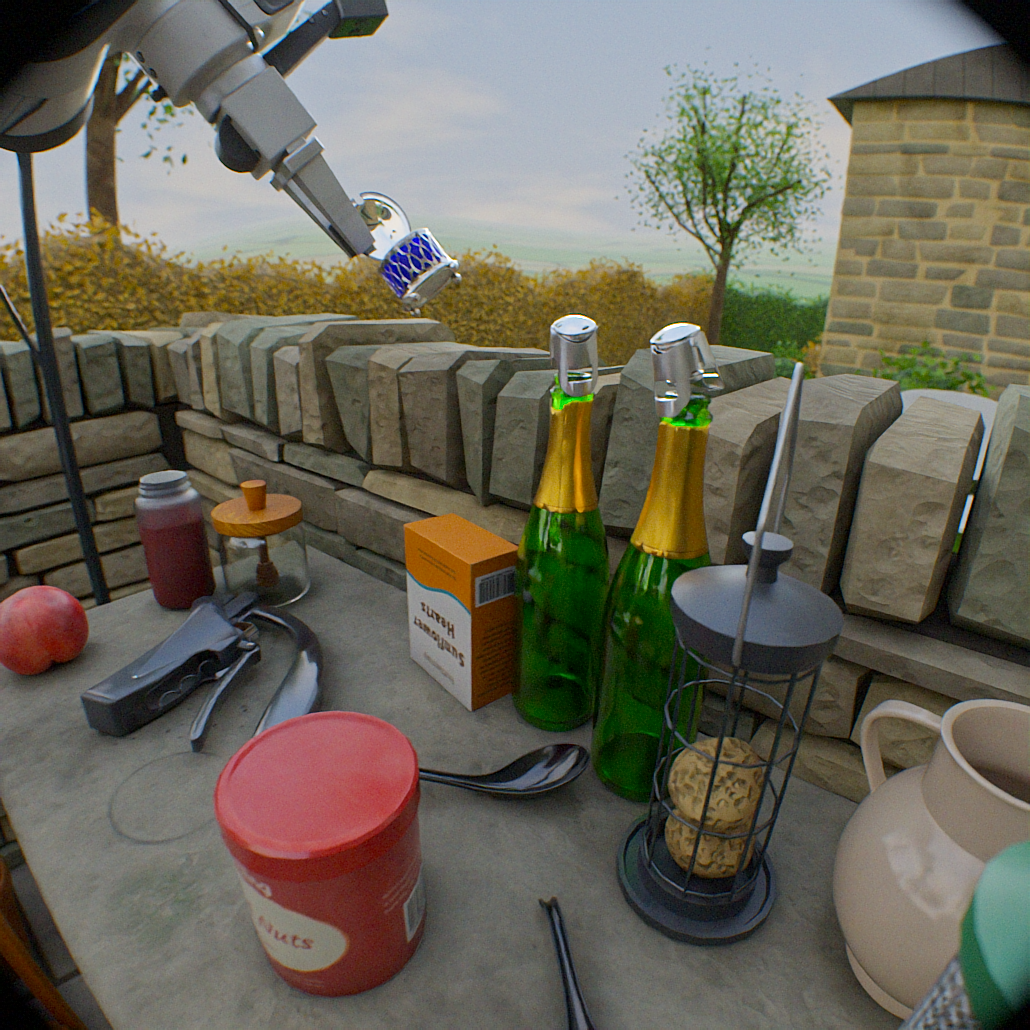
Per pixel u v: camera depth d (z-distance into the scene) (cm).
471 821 42.4
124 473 115.2
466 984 31.3
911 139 315.1
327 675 58.1
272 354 90.1
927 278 333.4
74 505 86.7
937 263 327.8
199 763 46.1
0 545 99.7
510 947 33.6
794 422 29.0
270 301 483.0
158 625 65.2
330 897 26.8
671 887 36.5
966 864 24.6
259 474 98.2
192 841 39.1
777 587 28.9
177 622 66.0
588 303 822.8
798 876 38.1
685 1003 30.4
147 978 29.7
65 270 354.8
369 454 80.3
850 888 29.0
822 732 48.8
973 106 287.6
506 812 43.3
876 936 26.7
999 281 308.9
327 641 63.8
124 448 113.9
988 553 38.1
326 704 54.0
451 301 620.5
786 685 49.4
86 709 47.2
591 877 38.3
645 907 35.0
